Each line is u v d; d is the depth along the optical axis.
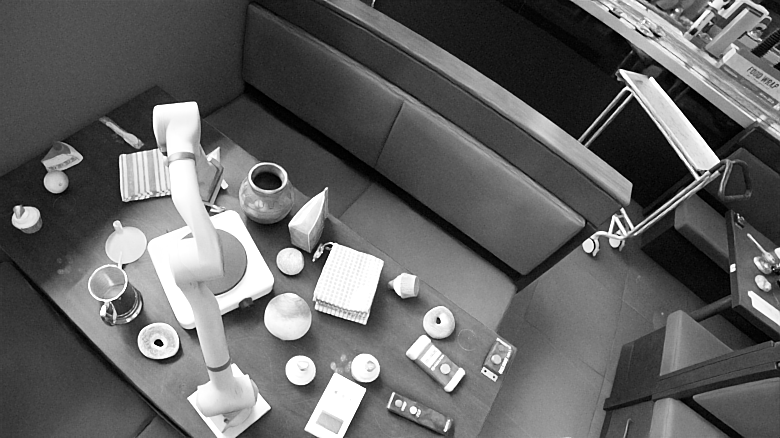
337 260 1.060
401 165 1.529
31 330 1.013
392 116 1.402
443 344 1.095
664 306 2.522
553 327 2.150
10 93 0.854
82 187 1.011
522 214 1.369
